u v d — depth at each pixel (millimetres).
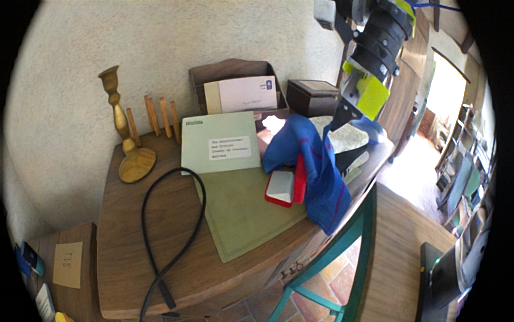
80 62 186
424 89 1600
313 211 248
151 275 158
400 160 1773
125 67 283
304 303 713
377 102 103
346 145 317
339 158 309
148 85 346
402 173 1553
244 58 441
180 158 326
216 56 399
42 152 171
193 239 203
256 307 710
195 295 154
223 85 345
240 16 357
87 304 108
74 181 310
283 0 368
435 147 2267
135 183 266
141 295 134
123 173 263
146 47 288
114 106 207
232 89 358
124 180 259
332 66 631
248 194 270
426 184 1384
